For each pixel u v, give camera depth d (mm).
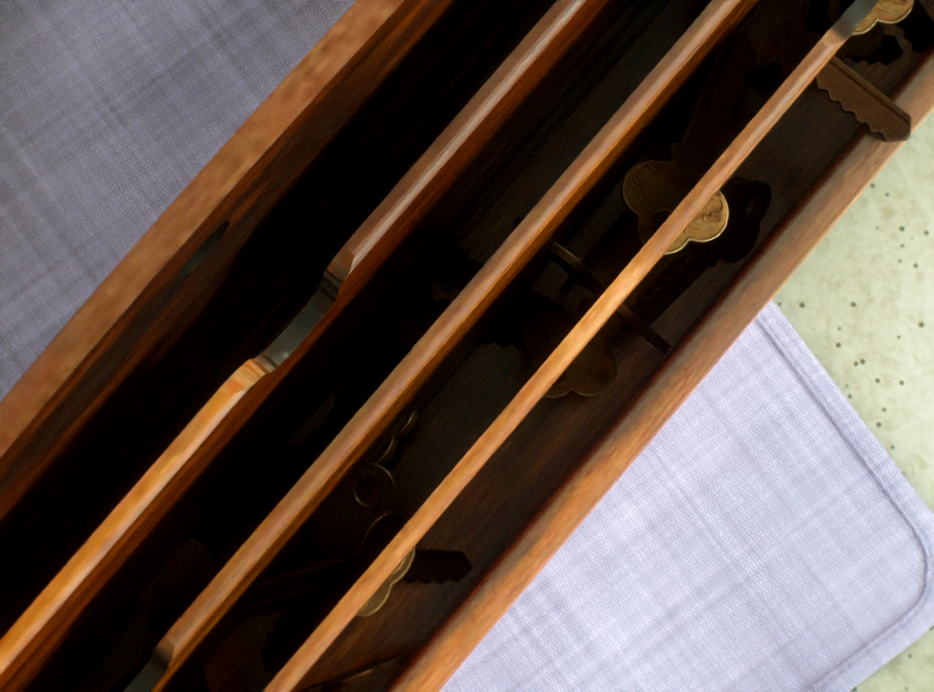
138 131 616
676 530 605
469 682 601
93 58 619
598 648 602
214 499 539
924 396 613
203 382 553
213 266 443
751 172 609
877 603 603
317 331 464
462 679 601
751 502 606
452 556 597
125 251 613
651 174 538
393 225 441
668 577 604
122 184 615
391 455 552
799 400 609
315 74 405
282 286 548
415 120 535
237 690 594
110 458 513
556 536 535
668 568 604
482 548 598
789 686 601
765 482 606
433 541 598
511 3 530
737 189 589
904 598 603
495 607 533
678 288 588
